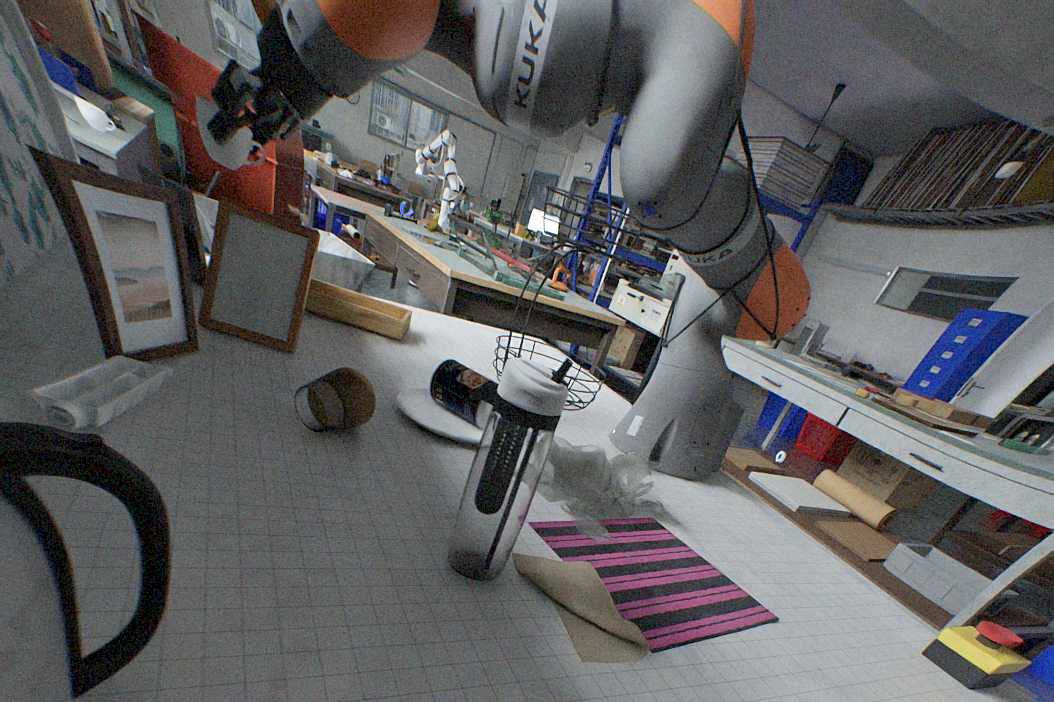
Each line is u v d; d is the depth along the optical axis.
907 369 7.636
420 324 1.592
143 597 0.354
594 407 1.432
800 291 0.972
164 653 0.418
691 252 0.876
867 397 2.751
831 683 0.675
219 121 0.764
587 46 0.656
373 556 0.599
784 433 5.739
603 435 1.249
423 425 0.912
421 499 0.739
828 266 8.647
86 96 2.615
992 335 6.336
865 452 4.668
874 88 6.432
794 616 0.793
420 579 0.591
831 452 5.318
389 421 0.927
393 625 0.519
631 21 0.659
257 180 5.507
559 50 0.651
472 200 14.278
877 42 5.712
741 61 0.673
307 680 0.438
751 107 7.097
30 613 0.267
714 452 1.227
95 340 0.833
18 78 1.179
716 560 0.870
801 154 4.758
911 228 7.703
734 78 0.664
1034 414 8.371
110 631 0.419
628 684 0.555
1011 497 2.235
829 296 8.616
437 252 2.583
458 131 13.280
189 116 5.346
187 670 0.412
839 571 0.996
